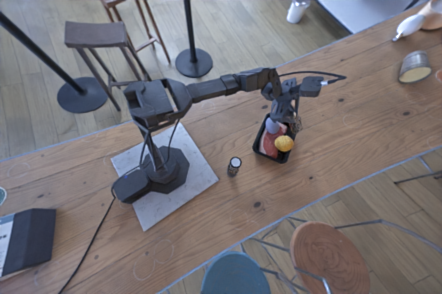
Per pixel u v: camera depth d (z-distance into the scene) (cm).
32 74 228.3
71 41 146.8
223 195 74.4
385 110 92.0
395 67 102.2
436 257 164.3
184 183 74.8
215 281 87.9
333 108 92.5
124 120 208.1
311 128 87.8
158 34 211.1
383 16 242.6
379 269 158.7
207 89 43.0
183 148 81.0
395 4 249.5
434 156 197.5
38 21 260.7
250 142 84.3
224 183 76.4
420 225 172.6
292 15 269.3
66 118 207.2
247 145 83.7
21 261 58.4
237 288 87.2
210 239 68.2
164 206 71.1
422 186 185.6
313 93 46.8
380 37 110.7
